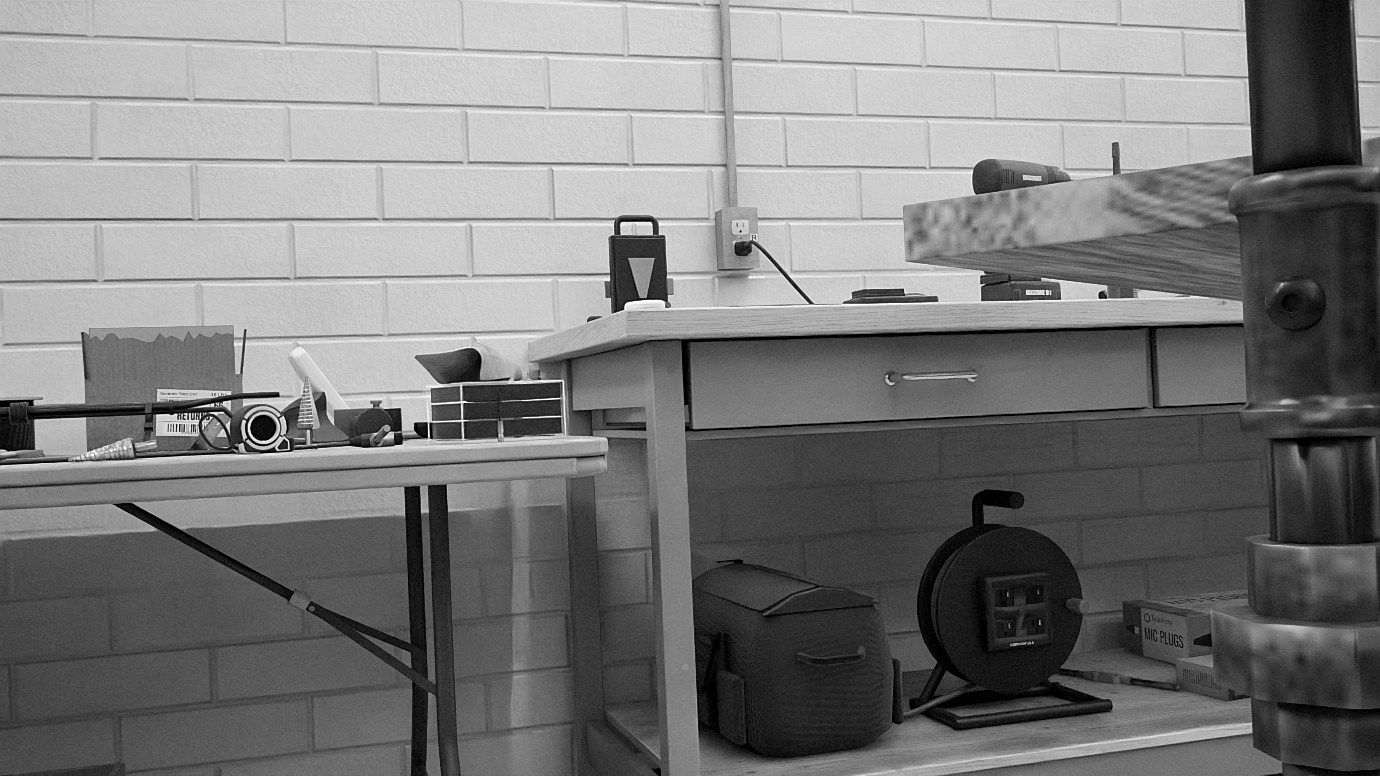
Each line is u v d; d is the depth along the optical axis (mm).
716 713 2088
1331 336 269
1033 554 2198
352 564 2317
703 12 2529
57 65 2200
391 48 2358
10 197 2175
